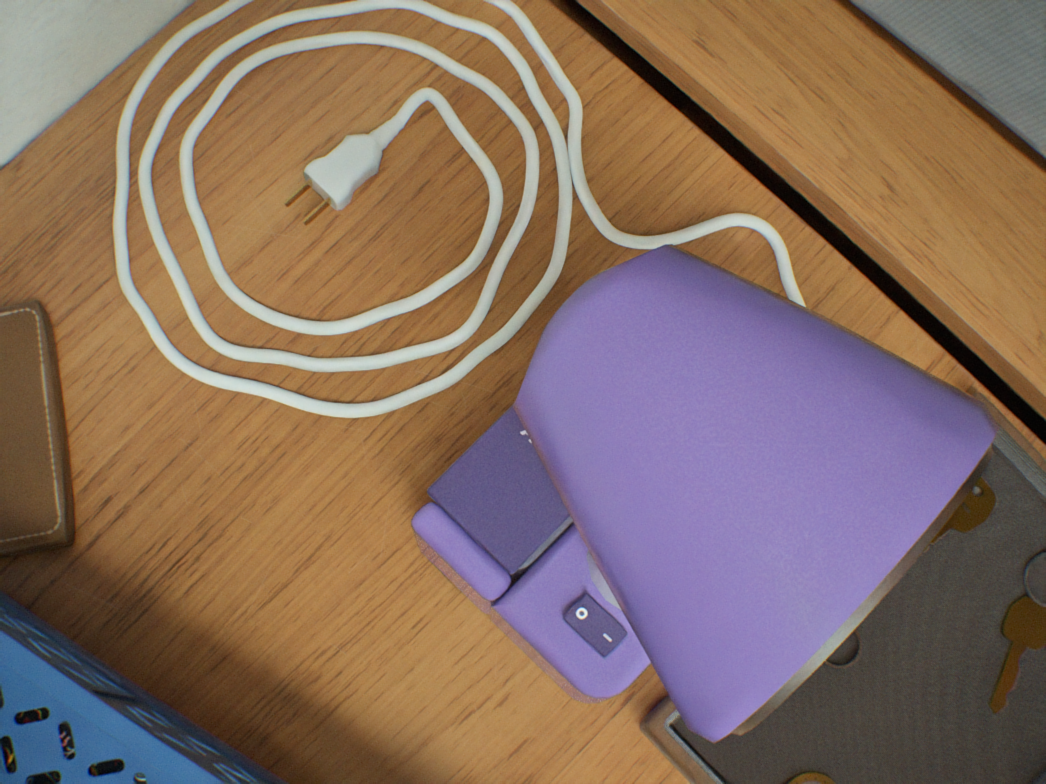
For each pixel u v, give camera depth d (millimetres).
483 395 606
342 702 568
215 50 640
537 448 347
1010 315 585
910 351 619
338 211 626
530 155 631
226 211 624
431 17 655
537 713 570
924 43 545
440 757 563
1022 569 585
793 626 311
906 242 592
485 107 643
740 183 637
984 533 589
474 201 630
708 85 608
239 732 563
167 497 588
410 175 632
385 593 581
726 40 615
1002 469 597
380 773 561
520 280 620
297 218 624
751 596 314
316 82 643
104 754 546
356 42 646
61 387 596
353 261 620
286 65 645
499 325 614
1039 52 494
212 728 563
